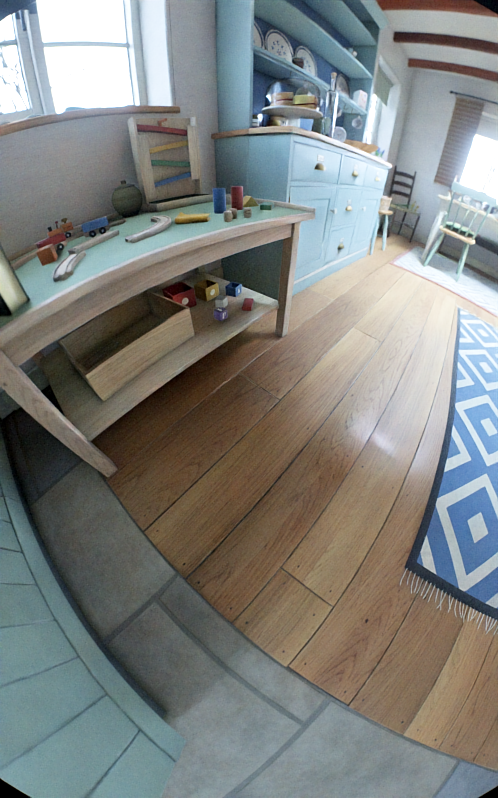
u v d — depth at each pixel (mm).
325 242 1300
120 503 634
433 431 800
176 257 482
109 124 491
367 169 1137
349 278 1603
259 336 1115
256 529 607
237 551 569
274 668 383
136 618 442
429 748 185
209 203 797
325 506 647
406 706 281
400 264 1946
